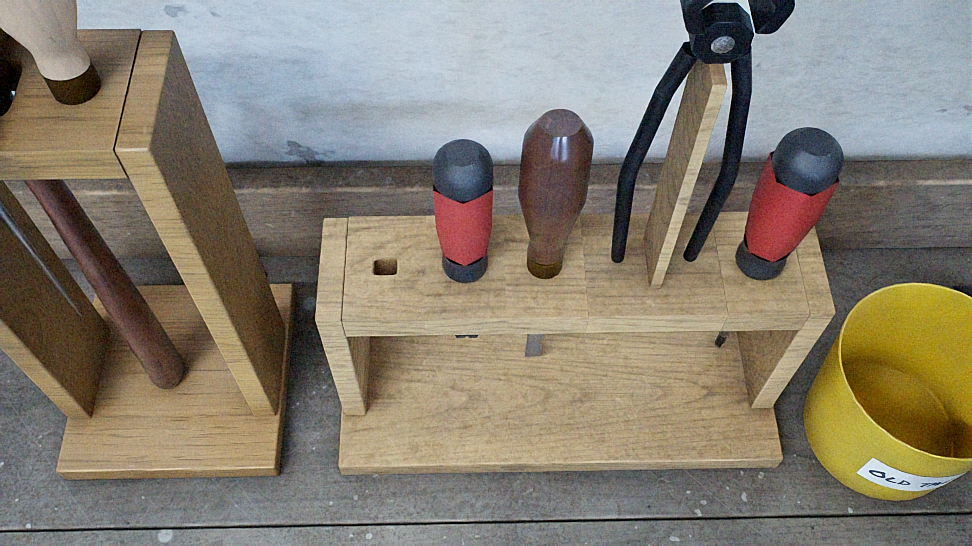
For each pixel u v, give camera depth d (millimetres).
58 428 601
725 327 497
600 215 516
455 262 500
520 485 584
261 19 507
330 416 606
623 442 582
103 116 369
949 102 576
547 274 491
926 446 597
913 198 621
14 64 385
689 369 608
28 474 585
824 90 565
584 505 578
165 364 570
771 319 490
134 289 516
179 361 589
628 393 598
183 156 403
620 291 492
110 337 616
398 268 498
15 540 564
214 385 599
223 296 466
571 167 407
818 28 521
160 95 375
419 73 545
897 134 602
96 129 365
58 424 602
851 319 559
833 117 586
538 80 552
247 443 579
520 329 494
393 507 576
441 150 422
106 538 565
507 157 614
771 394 574
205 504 576
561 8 504
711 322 492
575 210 438
